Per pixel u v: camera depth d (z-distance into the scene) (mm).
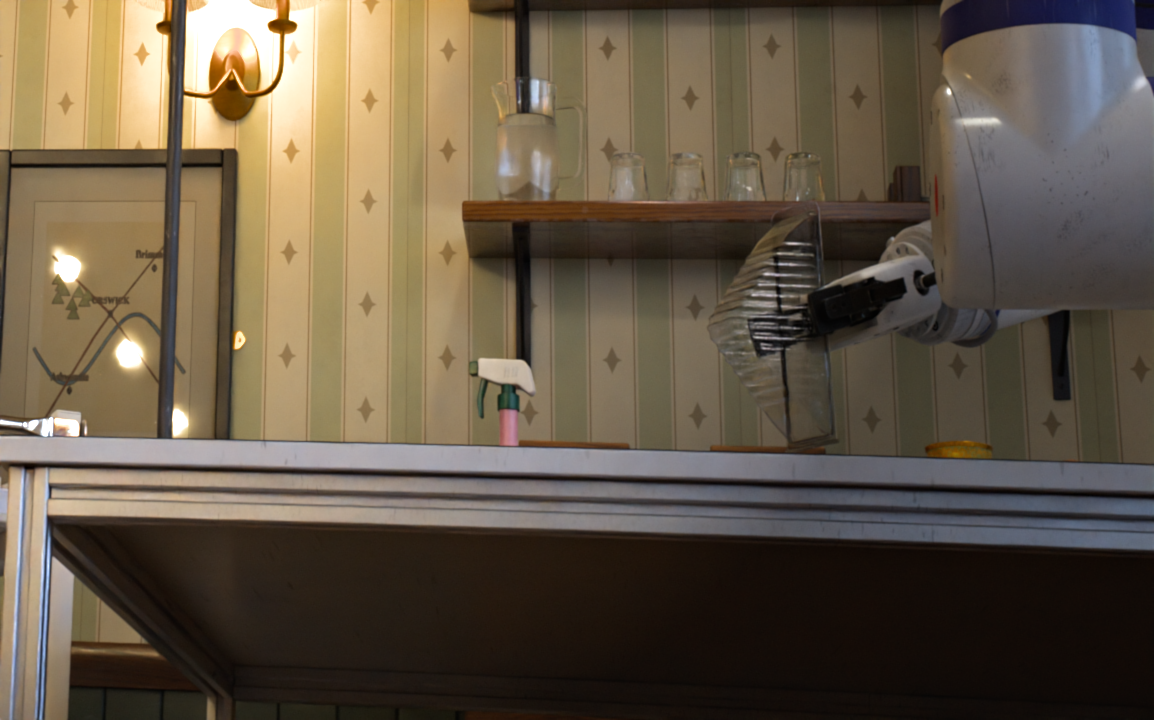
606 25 3976
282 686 3199
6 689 2003
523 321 3801
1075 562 2167
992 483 1904
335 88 4033
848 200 3832
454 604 2621
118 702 3841
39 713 2004
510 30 4004
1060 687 2910
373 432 3875
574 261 3886
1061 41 2017
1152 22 2283
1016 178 2002
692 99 3919
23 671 2012
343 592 2590
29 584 2022
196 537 2329
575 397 3831
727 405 3785
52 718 2881
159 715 3824
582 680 3130
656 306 3844
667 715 3102
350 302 3936
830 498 1931
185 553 2418
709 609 2544
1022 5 2032
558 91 3962
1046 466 1901
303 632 2890
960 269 2025
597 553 2280
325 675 3186
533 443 3689
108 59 4121
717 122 3902
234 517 2007
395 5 4051
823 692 3078
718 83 3917
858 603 2448
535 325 3872
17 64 4149
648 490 1956
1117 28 2031
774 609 2517
